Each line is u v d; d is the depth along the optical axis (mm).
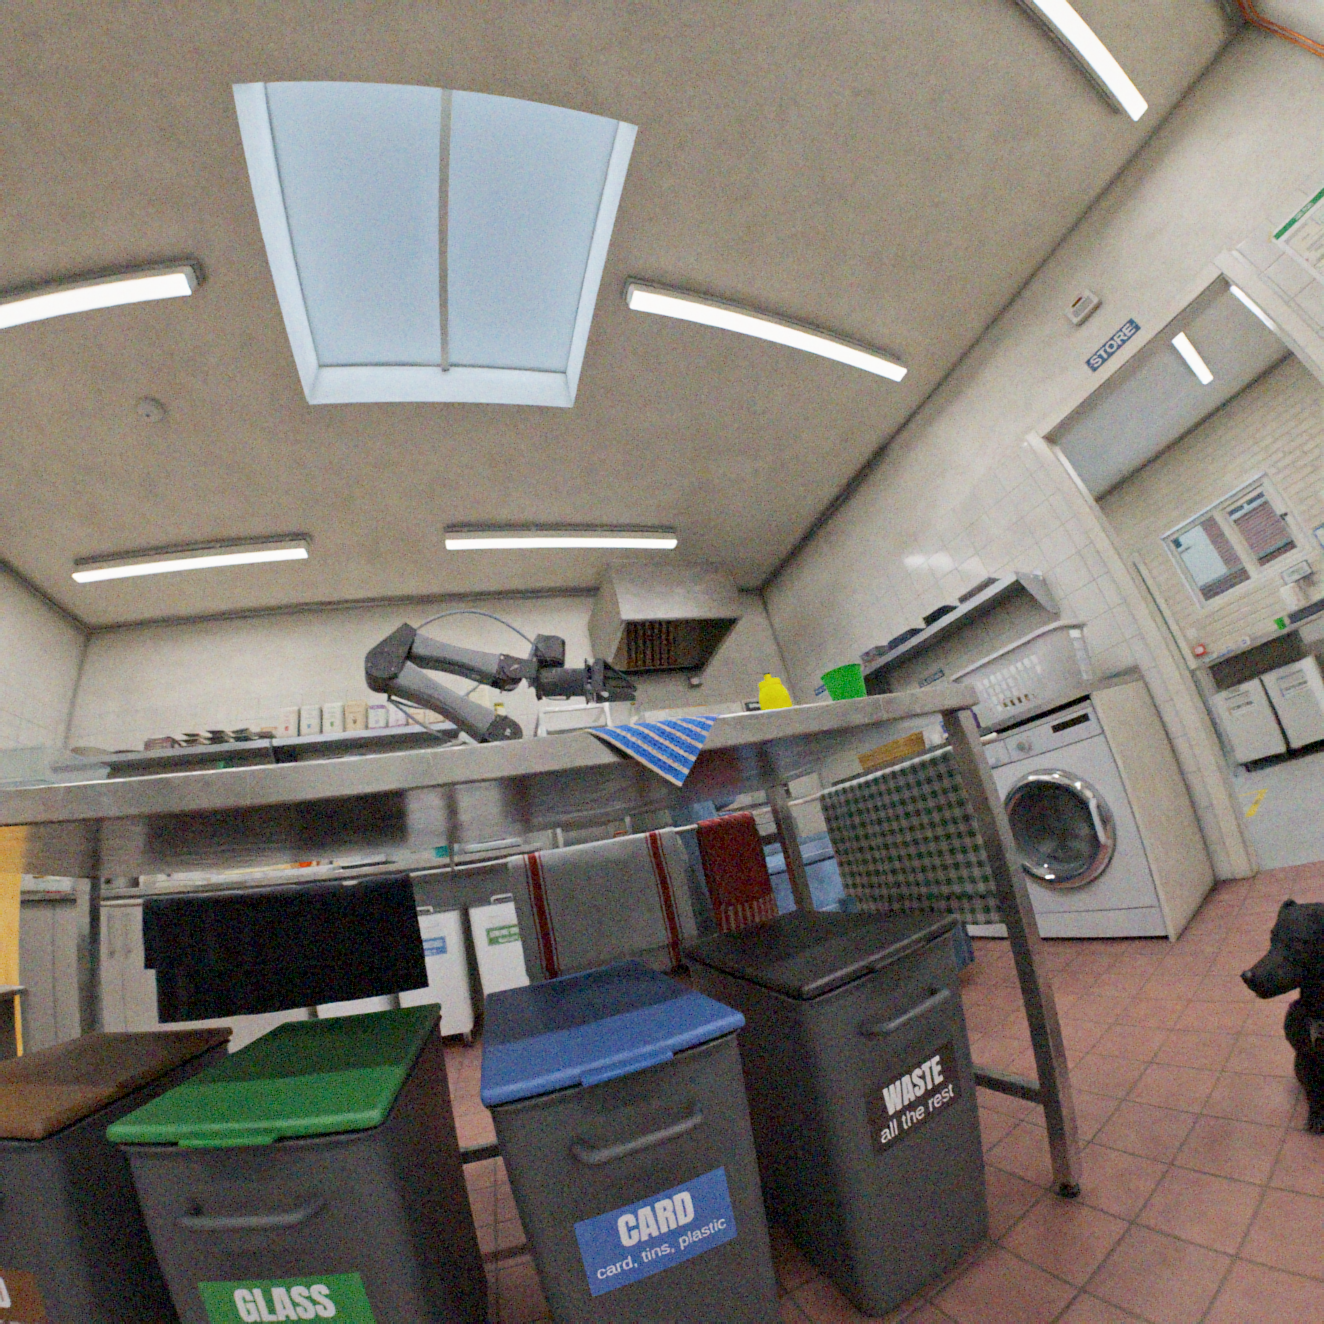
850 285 1613
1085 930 1291
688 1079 448
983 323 1795
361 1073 440
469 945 2497
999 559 2047
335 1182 314
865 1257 411
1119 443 2721
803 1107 530
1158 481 2924
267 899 879
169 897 806
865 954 571
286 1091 384
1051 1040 525
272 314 1257
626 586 2790
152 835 413
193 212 861
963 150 1068
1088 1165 480
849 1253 427
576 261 1617
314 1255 277
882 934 636
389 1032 594
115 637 2419
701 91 929
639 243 1379
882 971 549
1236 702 2285
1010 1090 579
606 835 2975
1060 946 1339
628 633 3347
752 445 2473
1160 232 996
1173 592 2967
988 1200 510
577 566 3262
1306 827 1115
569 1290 326
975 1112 514
